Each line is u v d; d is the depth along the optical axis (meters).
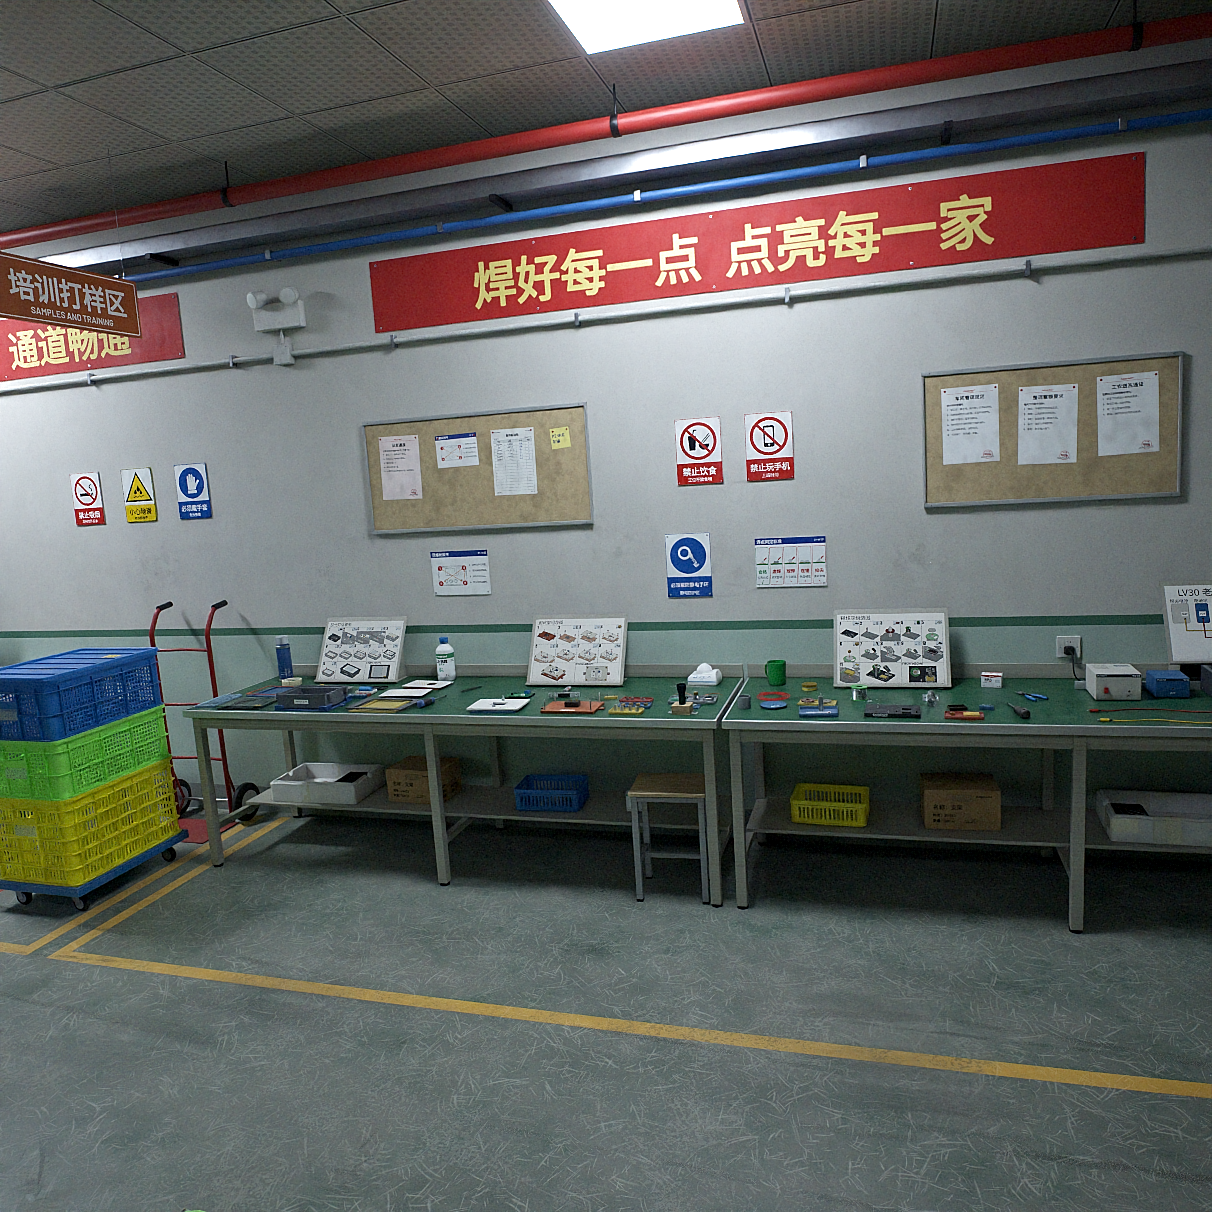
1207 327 3.303
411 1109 2.457
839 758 3.939
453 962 3.209
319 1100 2.515
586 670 4.026
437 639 4.411
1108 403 3.424
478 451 4.187
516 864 3.999
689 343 3.850
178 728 4.953
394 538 4.393
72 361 4.778
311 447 4.448
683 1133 2.303
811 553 3.835
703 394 3.867
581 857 4.029
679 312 3.842
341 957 3.290
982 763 3.770
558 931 3.383
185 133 3.671
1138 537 3.475
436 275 4.123
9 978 3.271
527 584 4.232
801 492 3.813
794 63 3.401
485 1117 2.408
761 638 3.956
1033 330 3.470
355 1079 2.597
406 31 2.970
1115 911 3.249
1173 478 3.400
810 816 3.682
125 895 3.919
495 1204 2.111
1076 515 3.526
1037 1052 2.518
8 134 3.542
